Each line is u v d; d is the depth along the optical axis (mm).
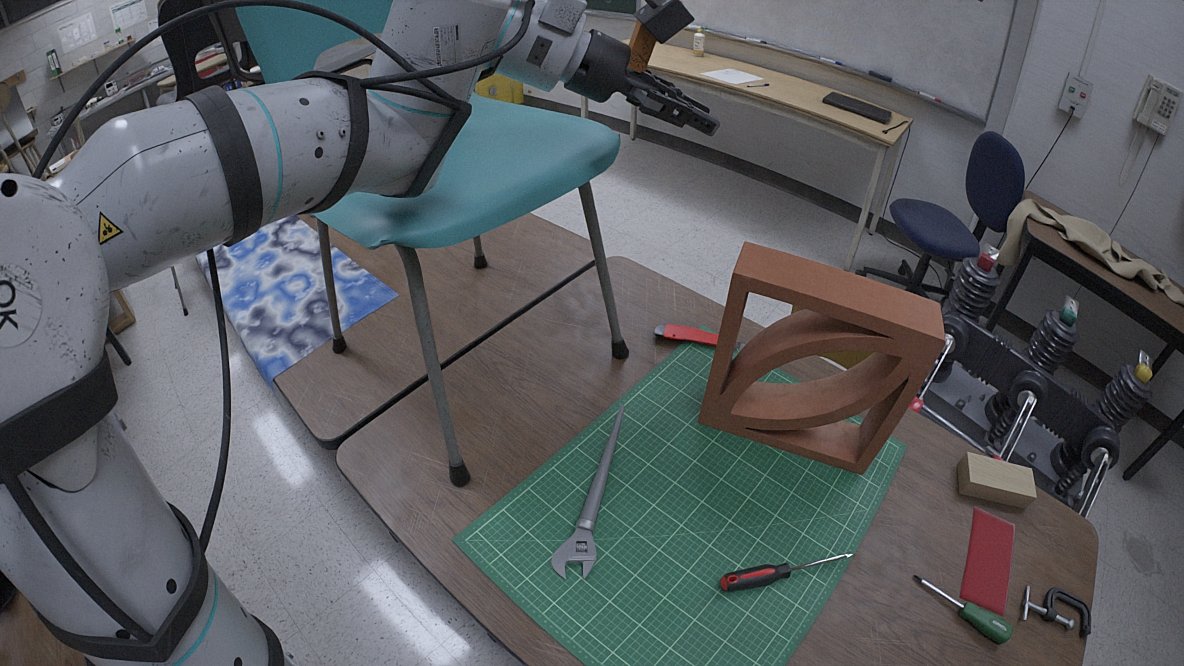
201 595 198
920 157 2259
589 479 751
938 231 1850
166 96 1299
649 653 560
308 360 929
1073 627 463
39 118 3133
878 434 669
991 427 1412
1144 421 1564
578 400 863
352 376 900
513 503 721
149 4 3565
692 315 1015
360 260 1169
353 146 336
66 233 124
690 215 2733
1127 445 1482
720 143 3122
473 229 533
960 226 1891
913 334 549
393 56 361
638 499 725
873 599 586
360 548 1392
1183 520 1139
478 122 730
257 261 1189
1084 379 1802
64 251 124
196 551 210
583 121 683
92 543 142
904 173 2377
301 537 1400
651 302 1044
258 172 264
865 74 2168
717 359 720
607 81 496
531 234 1228
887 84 2117
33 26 2594
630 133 3468
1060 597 510
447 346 956
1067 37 1198
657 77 539
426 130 421
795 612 585
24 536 116
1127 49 1020
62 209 122
